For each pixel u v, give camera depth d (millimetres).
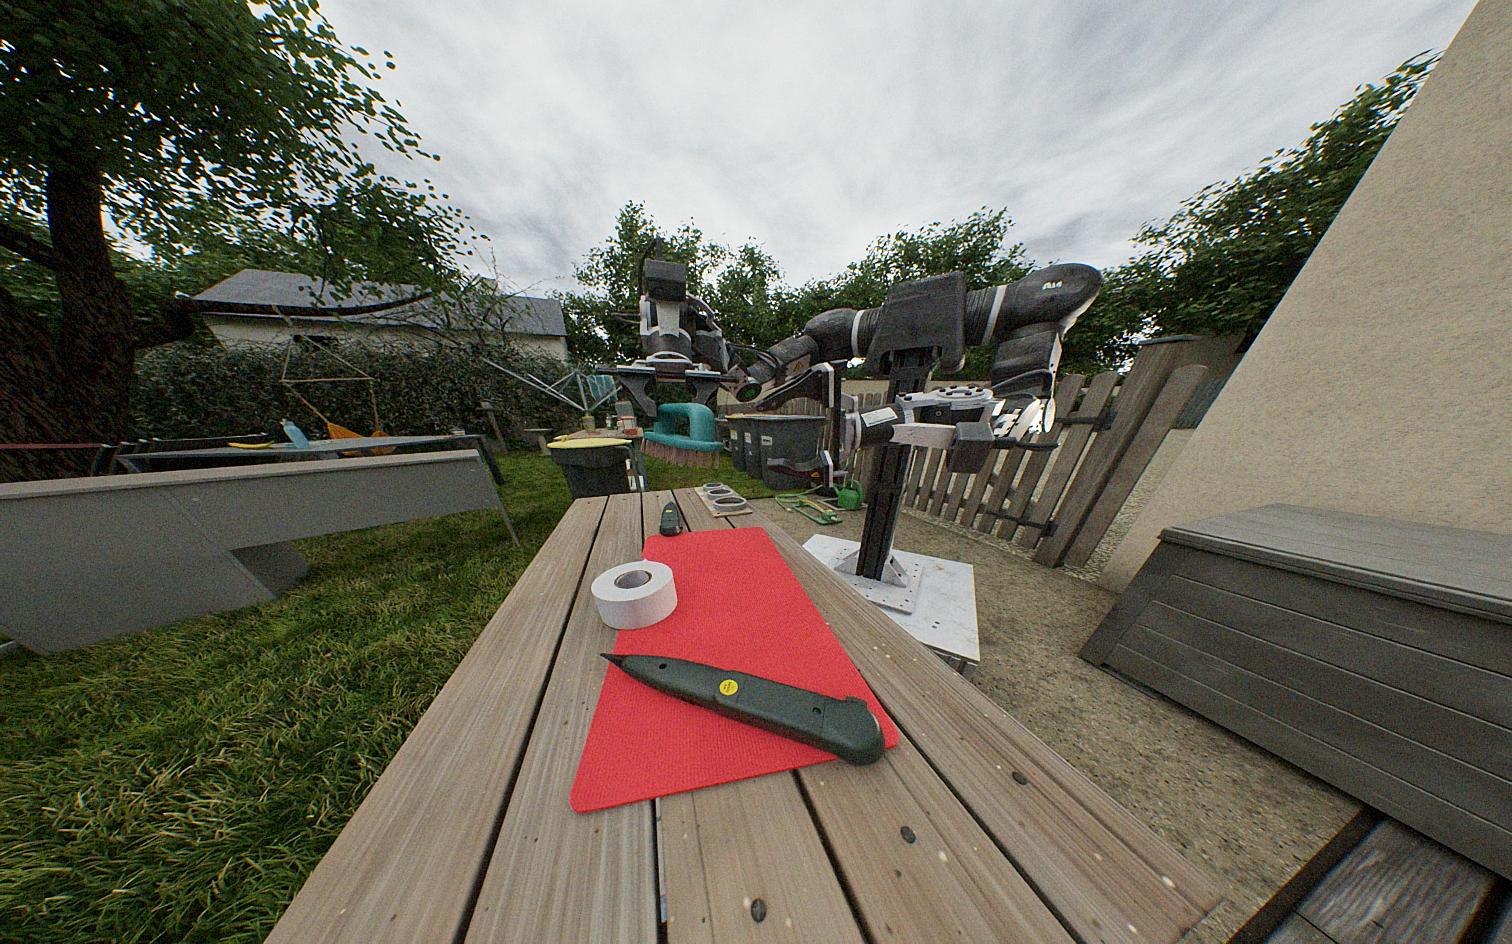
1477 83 649
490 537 2007
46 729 807
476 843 162
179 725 818
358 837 165
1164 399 1115
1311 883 536
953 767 191
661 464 4614
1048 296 405
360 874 152
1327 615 596
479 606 1323
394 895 145
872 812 170
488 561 1728
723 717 221
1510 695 474
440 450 6155
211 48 2182
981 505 1812
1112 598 1279
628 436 2516
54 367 2984
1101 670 937
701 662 270
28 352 2852
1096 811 169
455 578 1503
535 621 334
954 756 197
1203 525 750
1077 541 1422
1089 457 1318
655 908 140
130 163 3085
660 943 135
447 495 1611
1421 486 761
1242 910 492
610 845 160
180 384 4822
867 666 267
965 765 192
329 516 1379
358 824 170
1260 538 674
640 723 218
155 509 1112
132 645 1081
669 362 371
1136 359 1148
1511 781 485
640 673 242
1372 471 810
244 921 498
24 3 1995
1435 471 745
